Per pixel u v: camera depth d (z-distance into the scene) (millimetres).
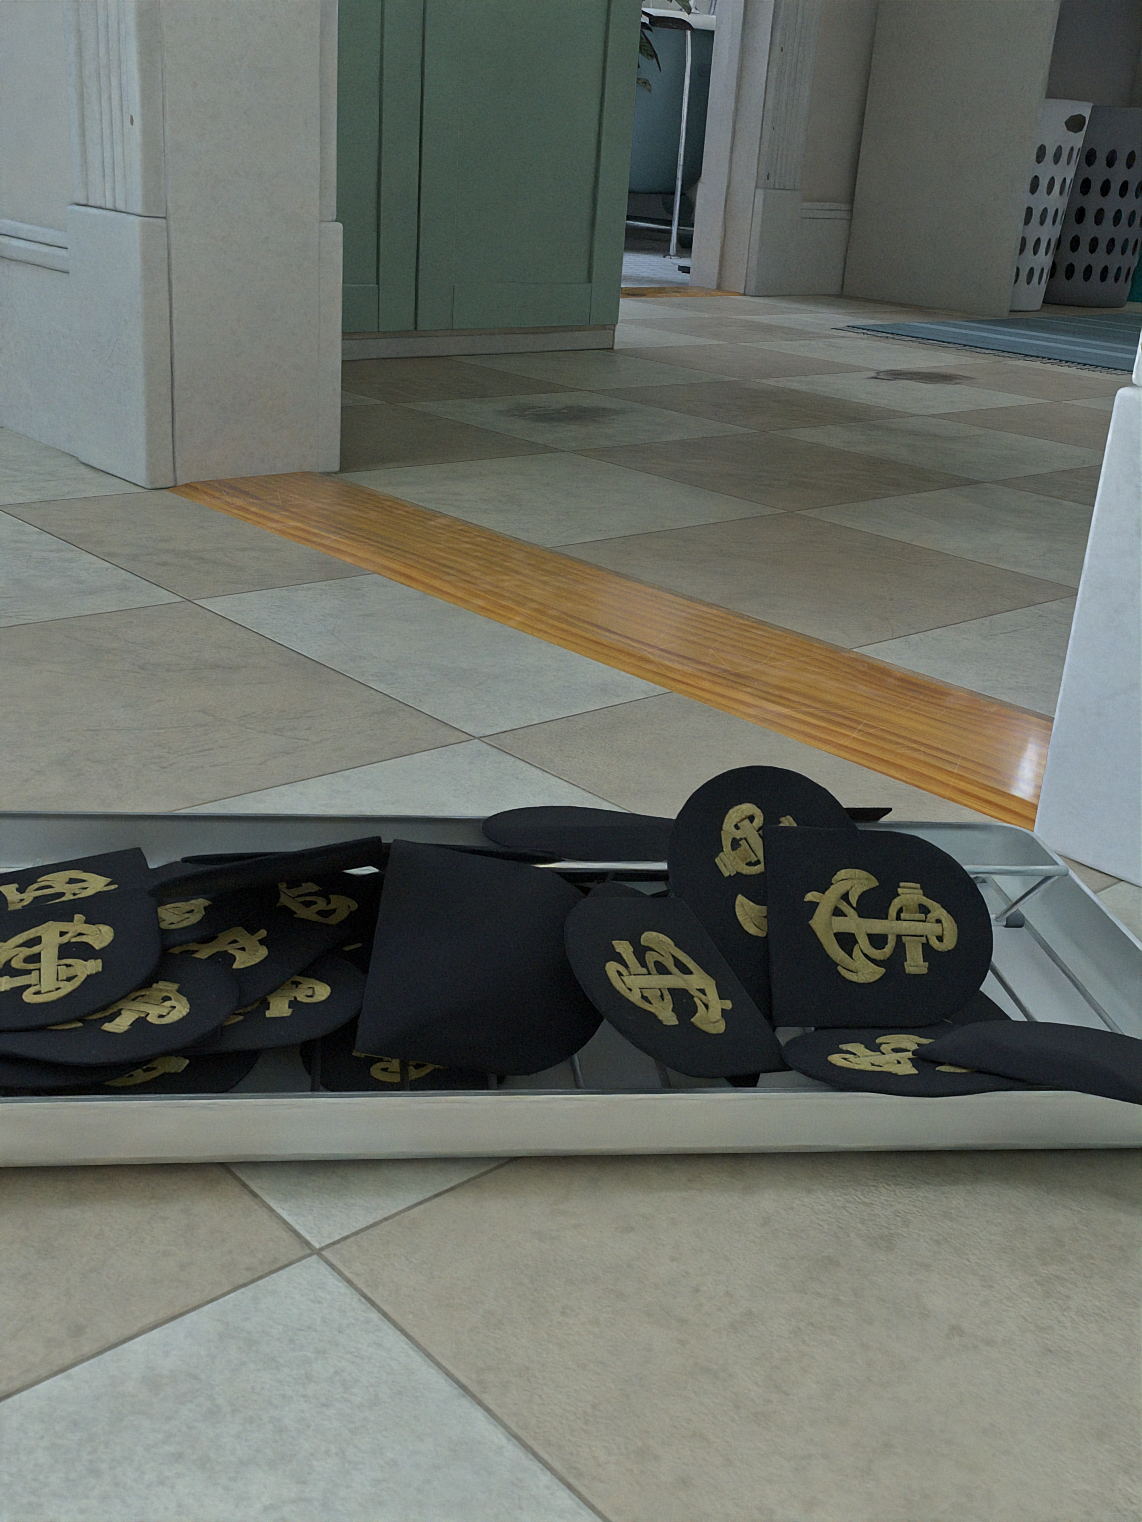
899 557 1308
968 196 3366
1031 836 709
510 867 559
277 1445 396
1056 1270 477
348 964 573
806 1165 517
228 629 1009
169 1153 487
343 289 2092
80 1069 510
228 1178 492
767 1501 389
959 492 1579
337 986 557
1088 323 3284
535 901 556
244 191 1325
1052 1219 500
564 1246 472
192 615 1031
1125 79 4157
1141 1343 451
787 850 585
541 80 2206
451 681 943
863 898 582
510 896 555
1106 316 3461
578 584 1146
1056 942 669
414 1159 507
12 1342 422
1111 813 735
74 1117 478
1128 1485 402
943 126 3378
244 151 1314
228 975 549
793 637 1057
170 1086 513
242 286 1350
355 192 2068
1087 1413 424
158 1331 429
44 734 822
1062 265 3700
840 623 1114
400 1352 427
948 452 1789
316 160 1360
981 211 3350
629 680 967
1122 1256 486
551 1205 489
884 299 3567
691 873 581
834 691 957
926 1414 420
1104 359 2691
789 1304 455
